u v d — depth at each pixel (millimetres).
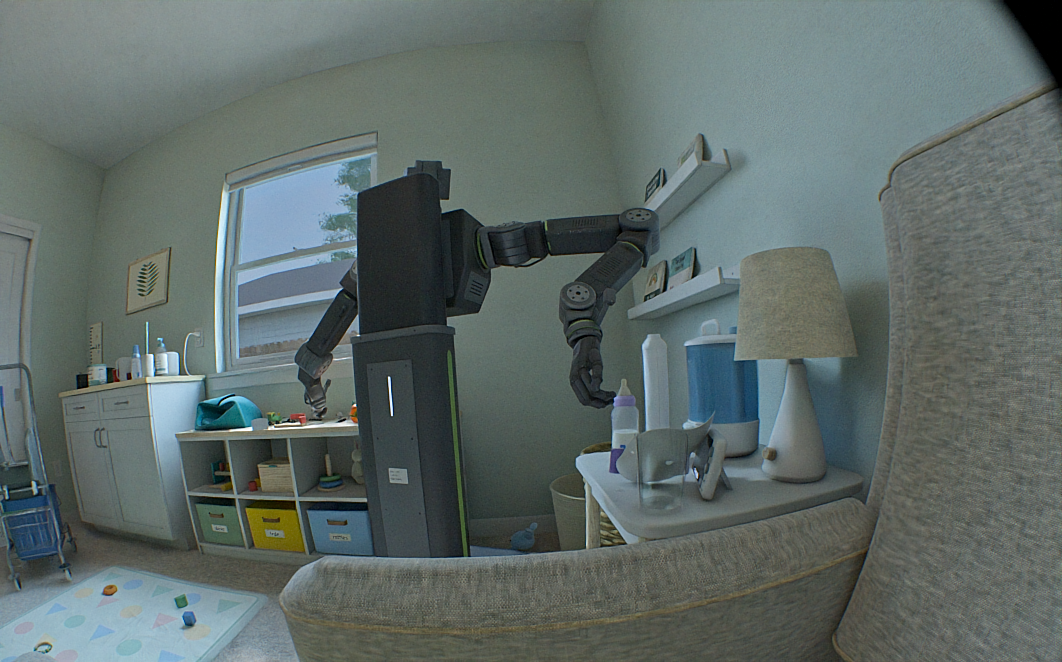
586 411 1808
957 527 137
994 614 74
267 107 1764
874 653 180
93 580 1072
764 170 662
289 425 1533
